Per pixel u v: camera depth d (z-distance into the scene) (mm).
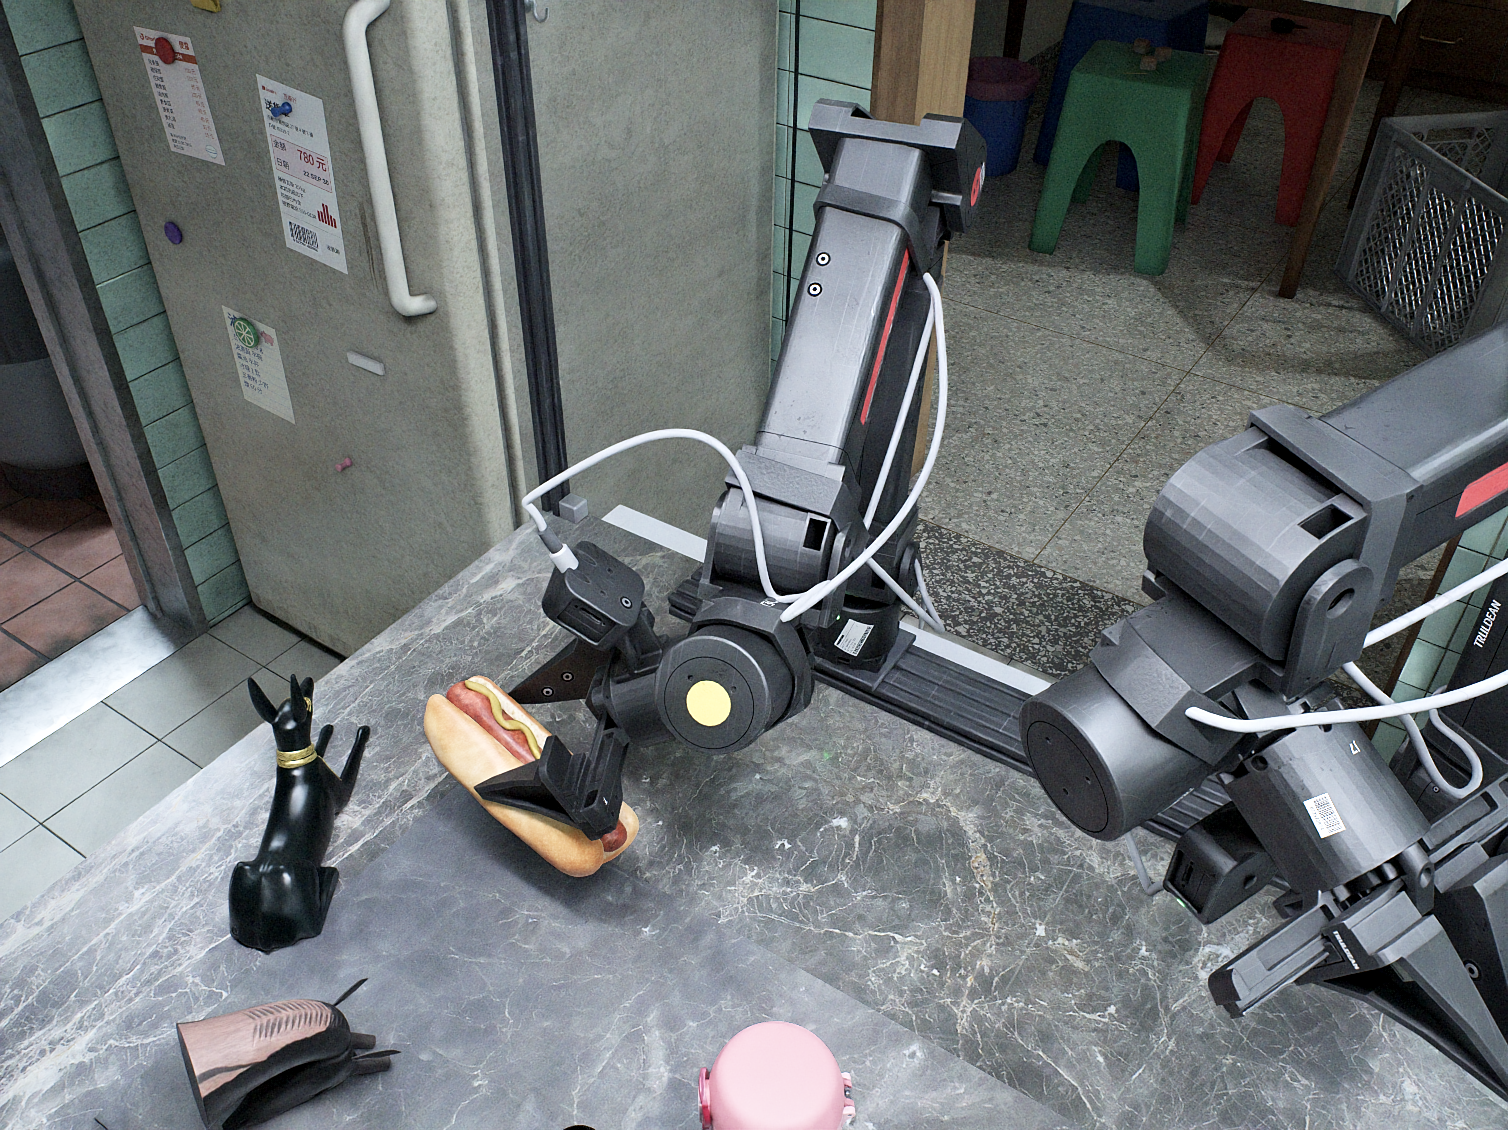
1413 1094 757
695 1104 746
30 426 2429
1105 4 3621
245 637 2259
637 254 1714
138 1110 740
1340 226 3593
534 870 872
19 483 2553
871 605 960
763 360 2100
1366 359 3031
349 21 1254
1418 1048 780
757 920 847
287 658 2220
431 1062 765
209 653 2227
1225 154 3922
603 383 1755
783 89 1906
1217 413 2845
